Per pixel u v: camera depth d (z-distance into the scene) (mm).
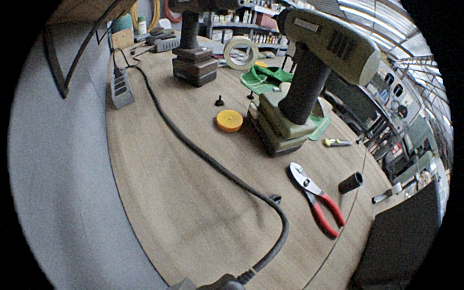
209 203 183
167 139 231
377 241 115
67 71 72
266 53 3047
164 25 1373
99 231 73
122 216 138
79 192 71
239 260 143
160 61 419
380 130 1044
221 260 141
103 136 198
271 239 163
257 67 386
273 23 2158
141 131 233
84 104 135
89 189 92
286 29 129
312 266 137
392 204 201
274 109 203
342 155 272
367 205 200
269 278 129
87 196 83
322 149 270
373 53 52
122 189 168
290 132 181
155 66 392
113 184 164
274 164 232
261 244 158
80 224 52
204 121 265
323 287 110
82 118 122
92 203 86
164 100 289
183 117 265
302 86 152
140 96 291
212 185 198
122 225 124
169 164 206
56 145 52
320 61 116
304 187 203
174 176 197
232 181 206
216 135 250
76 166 81
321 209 193
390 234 92
